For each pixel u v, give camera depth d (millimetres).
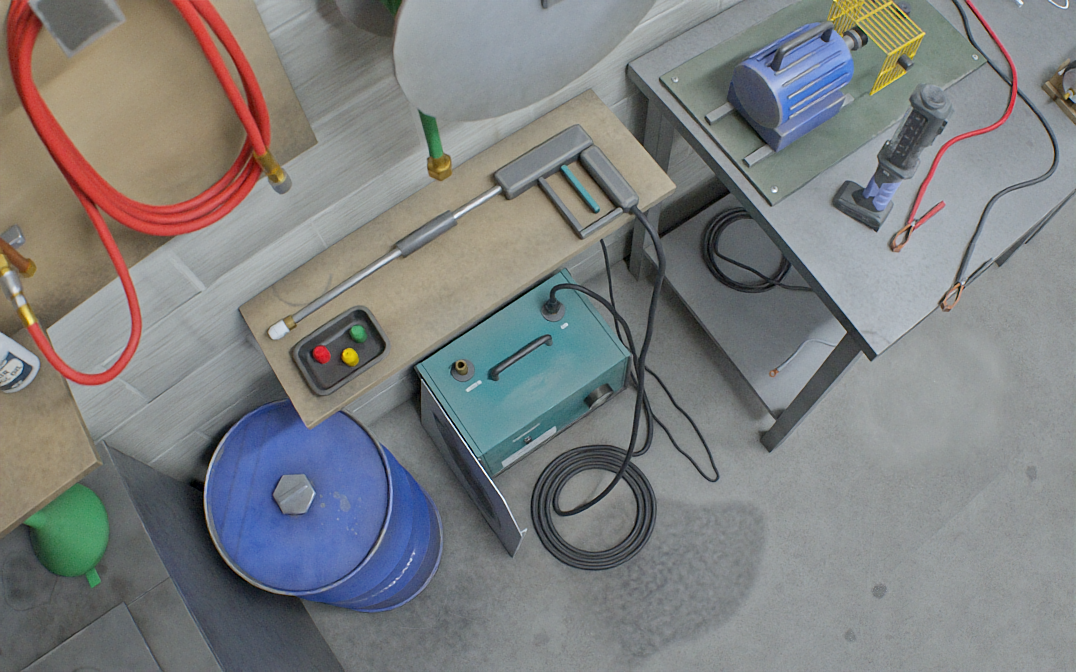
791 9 1554
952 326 2290
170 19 832
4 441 999
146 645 1269
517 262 1426
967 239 1409
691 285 2122
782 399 2027
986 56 1527
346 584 1560
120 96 871
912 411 2215
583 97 1528
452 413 1957
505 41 918
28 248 950
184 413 1575
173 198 1068
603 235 1449
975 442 2183
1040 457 2163
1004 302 2310
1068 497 2124
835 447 2189
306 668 1701
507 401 1964
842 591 2070
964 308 2306
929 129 1131
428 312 1401
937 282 1384
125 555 1323
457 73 915
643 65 1526
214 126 1013
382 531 1526
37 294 1024
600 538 2128
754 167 1442
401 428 2225
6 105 766
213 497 1562
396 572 1771
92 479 1365
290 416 1612
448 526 2143
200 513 1697
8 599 1293
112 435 1462
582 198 1462
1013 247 2238
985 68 1528
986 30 1560
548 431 2118
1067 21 1575
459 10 830
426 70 879
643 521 2132
